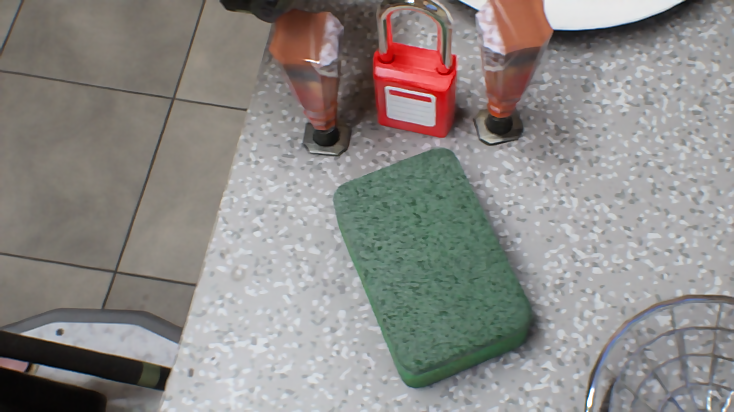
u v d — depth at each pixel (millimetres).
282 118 443
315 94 381
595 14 438
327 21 364
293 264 411
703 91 437
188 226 1398
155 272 1369
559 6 443
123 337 1068
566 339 391
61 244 1396
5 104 1504
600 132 431
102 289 1363
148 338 1066
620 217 413
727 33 450
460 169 393
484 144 431
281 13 375
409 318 366
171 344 1062
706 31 451
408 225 383
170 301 1350
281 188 427
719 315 369
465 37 457
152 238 1393
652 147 426
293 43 360
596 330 392
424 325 365
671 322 392
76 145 1466
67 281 1371
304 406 384
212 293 407
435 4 359
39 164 1455
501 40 356
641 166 423
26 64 1533
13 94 1511
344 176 428
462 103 441
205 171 1436
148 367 970
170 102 1491
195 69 1516
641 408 378
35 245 1398
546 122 435
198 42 1537
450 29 368
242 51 1526
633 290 398
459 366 376
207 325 401
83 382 1049
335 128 424
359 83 449
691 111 433
